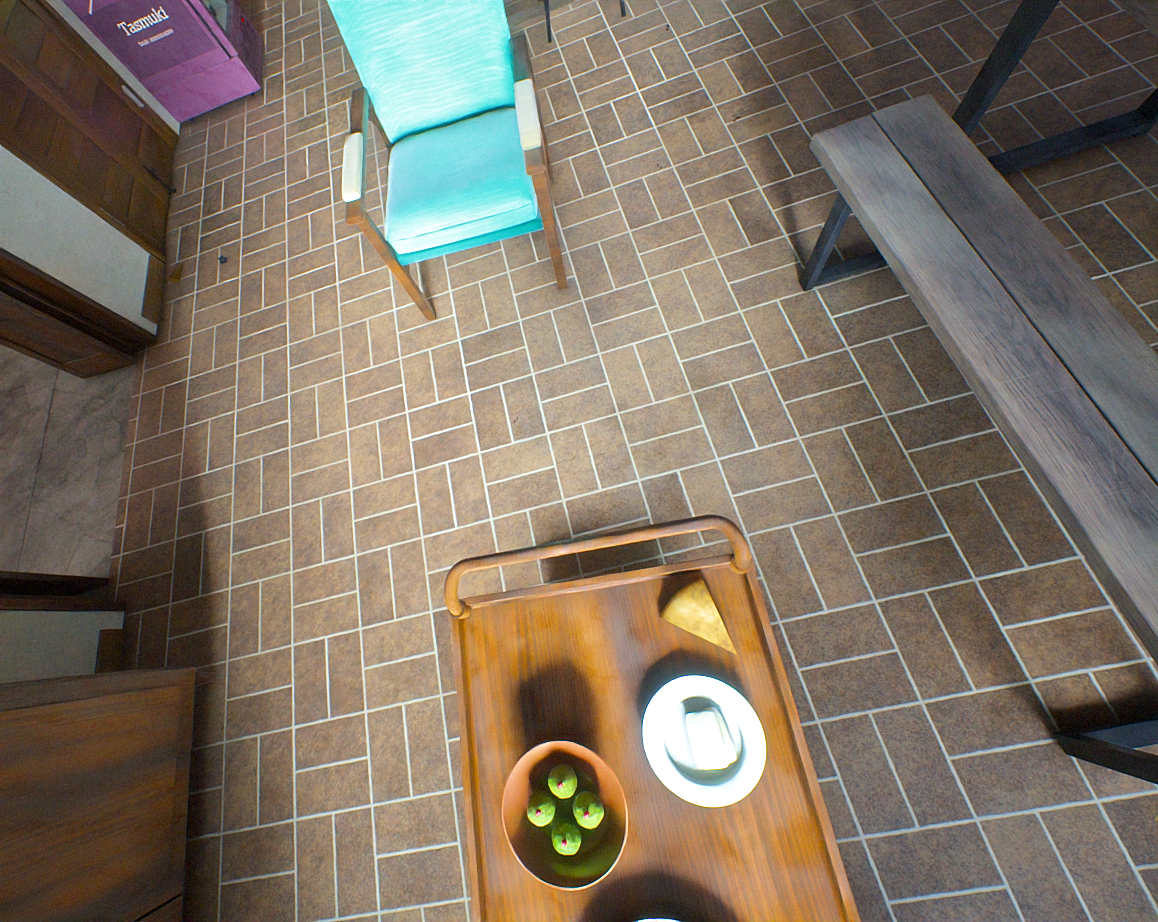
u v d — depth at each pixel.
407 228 1.565
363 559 1.680
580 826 0.621
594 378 1.719
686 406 1.609
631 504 1.539
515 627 0.739
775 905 0.568
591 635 0.712
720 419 1.568
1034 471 0.954
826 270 1.619
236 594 1.744
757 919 0.567
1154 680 1.131
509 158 1.555
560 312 1.846
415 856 1.342
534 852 0.611
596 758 0.621
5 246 1.777
